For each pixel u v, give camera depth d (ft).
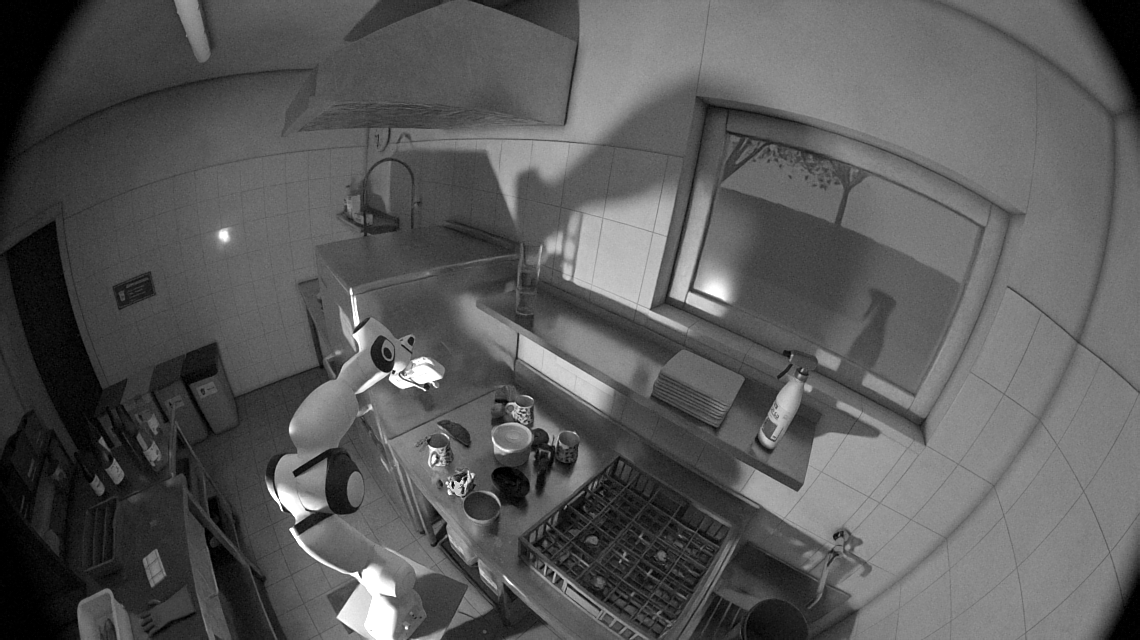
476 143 4.780
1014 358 1.351
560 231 4.248
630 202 3.515
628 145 3.328
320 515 1.551
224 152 4.600
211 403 5.412
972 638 0.729
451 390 4.684
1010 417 1.408
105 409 2.551
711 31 2.316
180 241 4.442
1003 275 1.395
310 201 7.163
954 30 0.837
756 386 3.152
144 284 3.796
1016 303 1.274
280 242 6.914
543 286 4.655
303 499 1.470
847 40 1.601
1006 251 1.358
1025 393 1.272
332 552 1.527
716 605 3.664
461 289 4.141
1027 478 1.066
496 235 4.993
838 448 2.740
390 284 3.344
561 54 3.112
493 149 4.581
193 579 1.436
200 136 3.840
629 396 3.007
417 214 6.550
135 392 3.451
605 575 2.789
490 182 4.820
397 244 4.413
